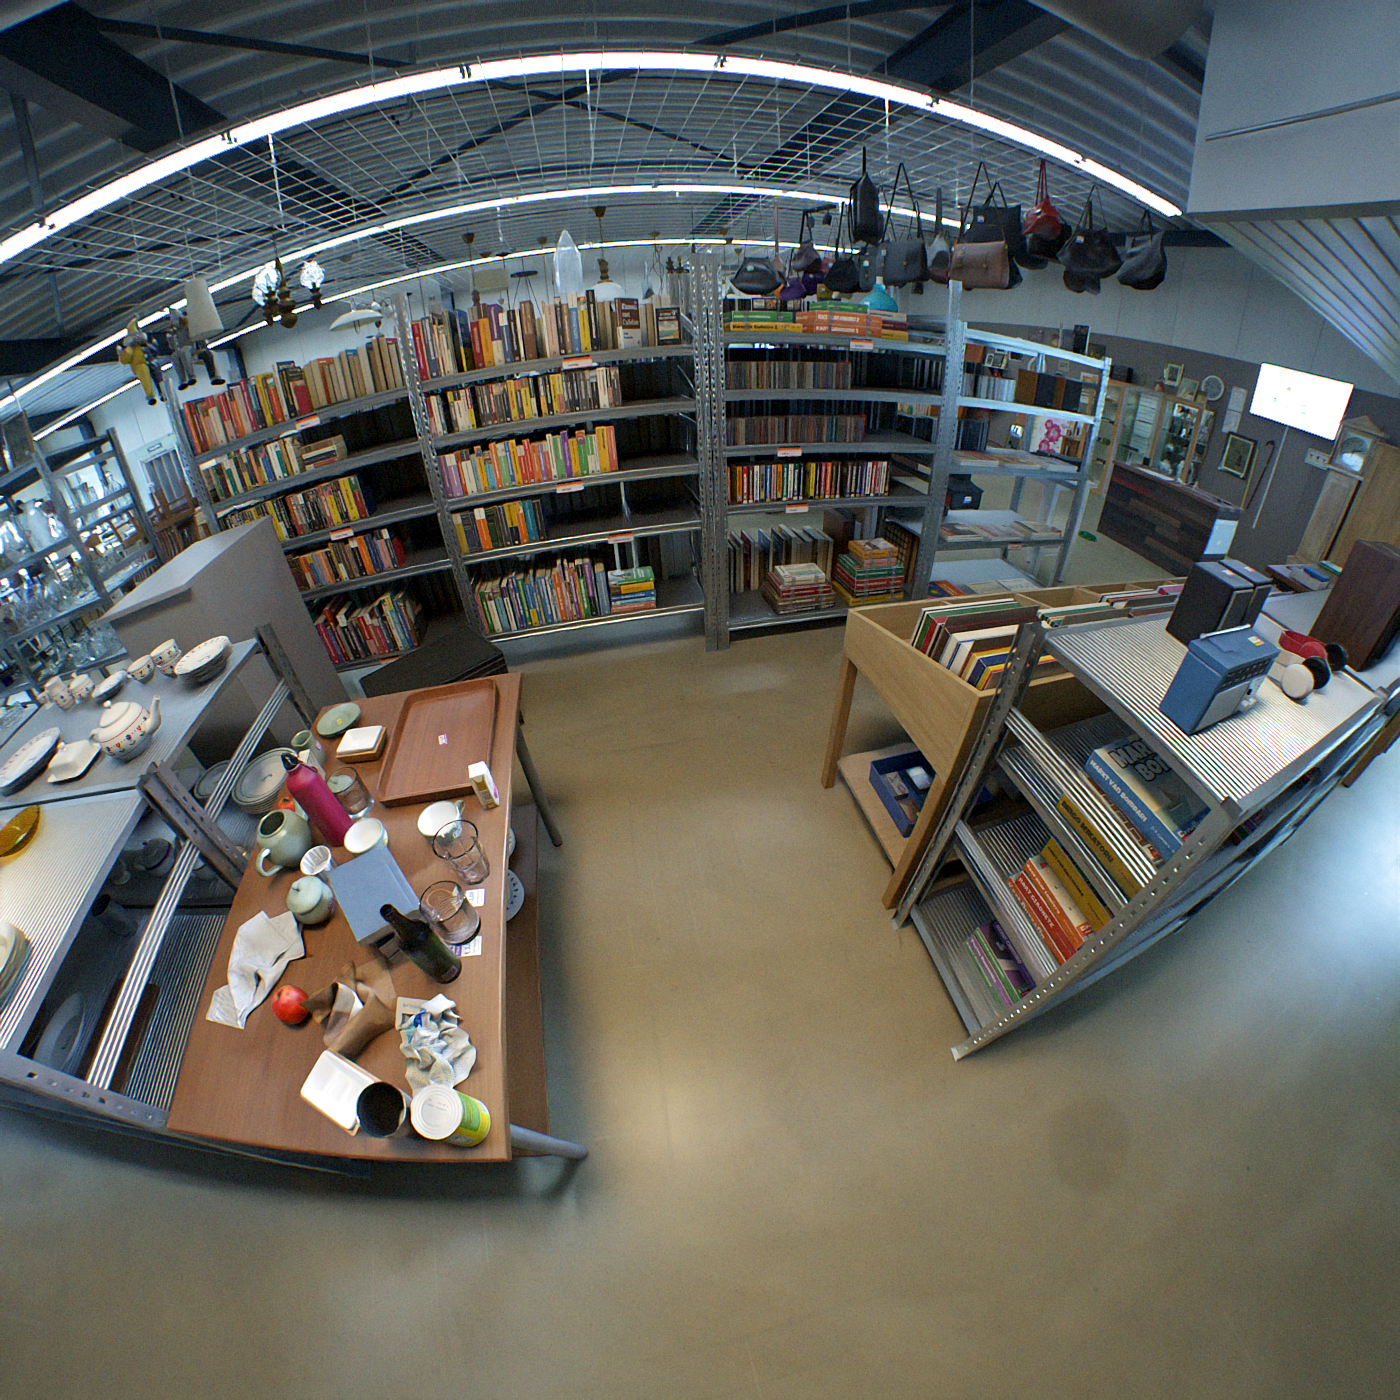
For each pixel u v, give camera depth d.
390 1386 0.455
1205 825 0.485
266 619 1.585
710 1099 1.124
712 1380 0.538
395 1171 0.902
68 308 2.466
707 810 1.946
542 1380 0.523
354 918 0.686
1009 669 0.887
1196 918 1.285
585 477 2.114
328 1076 0.544
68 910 0.451
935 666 1.128
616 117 2.718
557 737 2.316
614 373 1.881
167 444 6.525
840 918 1.546
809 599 2.775
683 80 2.440
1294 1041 0.817
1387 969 0.829
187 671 0.940
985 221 1.934
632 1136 1.046
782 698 2.469
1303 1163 0.553
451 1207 0.849
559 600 2.478
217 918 0.924
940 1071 1.113
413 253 5.580
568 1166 0.974
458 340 1.740
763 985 1.386
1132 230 3.821
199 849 0.777
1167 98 1.381
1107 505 4.338
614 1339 0.616
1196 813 0.629
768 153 3.989
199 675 0.964
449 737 1.202
